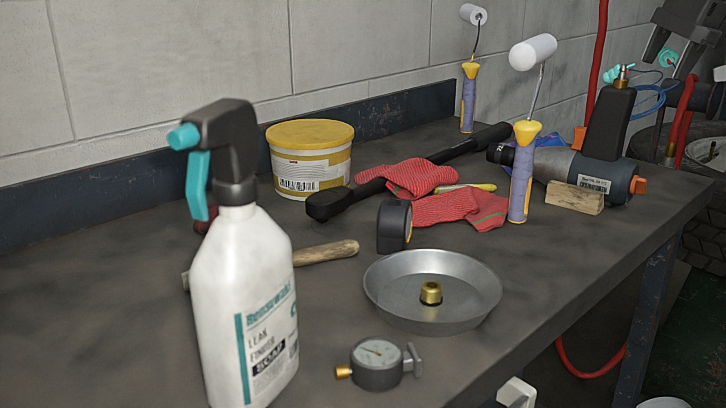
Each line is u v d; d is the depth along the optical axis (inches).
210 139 15.51
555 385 71.36
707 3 32.00
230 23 37.60
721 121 68.65
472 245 30.77
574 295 26.29
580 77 75.66
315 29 42.64
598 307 86.90
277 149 35.38
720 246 50.47
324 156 34.98
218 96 38.59
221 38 37.46
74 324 24.32
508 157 38.55
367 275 25.84
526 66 27.47
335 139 35.02
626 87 32.90
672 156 42.74
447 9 52.56
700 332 62.99
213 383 18.97
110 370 21.65
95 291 26.70
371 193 35.64
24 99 30.33
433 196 35.84
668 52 36.29
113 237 31.75
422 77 52.92
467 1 54.27
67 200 31.53
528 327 24.07
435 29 52.21
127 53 33.47
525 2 61.25
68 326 24.19
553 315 24.98
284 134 36.28
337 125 38.08
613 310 86.14
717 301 61.23
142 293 26.55
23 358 22.25
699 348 63.33
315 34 42.78
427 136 48.65
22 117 30.52
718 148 60.52
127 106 34.41
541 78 31.39
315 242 31.15
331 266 28.79
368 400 20.21
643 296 43.63
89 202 32.44
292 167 35.25
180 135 14.86
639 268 97.45
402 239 29.18
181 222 33.49
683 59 33.66
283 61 41.48
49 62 30.66
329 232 32.25
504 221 33.46
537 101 69.38
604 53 78.72
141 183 34.34
